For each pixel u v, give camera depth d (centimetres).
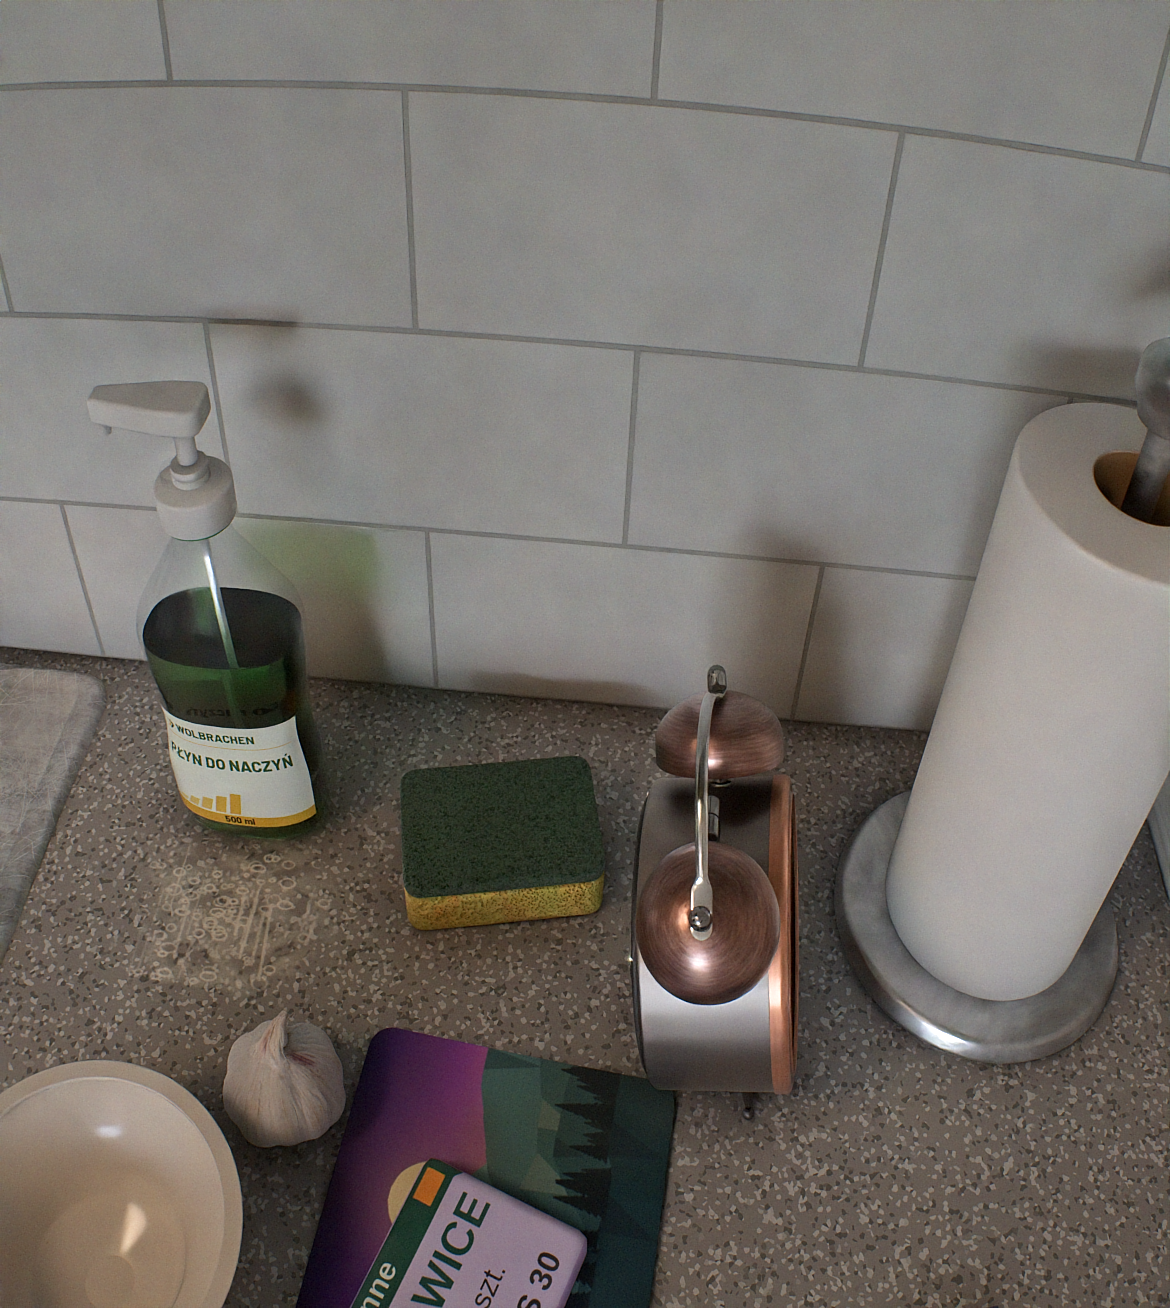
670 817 45.5
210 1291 38.4
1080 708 40.9
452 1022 51.9
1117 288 47.6
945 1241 45.9
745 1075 44.2
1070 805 43.7
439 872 53.3
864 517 56.1
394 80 44.4
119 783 59.6
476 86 44.4
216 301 50.9
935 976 52.9
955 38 41.8
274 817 56.2
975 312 49.0
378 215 48.0
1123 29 40.9
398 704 64.4
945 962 52.0
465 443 55.0
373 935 54.7
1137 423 43.2
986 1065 51.4
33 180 47.4
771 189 46.3
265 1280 43.6
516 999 52.9
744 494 55.8
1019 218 46.1
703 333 50.6
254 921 54.7
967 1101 50.2
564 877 53.8
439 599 61.1
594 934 55.4
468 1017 52.1
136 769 60.3
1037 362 50.2
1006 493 41.7
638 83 44.0
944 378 51.1
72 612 63.4
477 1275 42.8
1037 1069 51.3
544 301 50.1
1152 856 59.7
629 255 48.6
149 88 44.8
